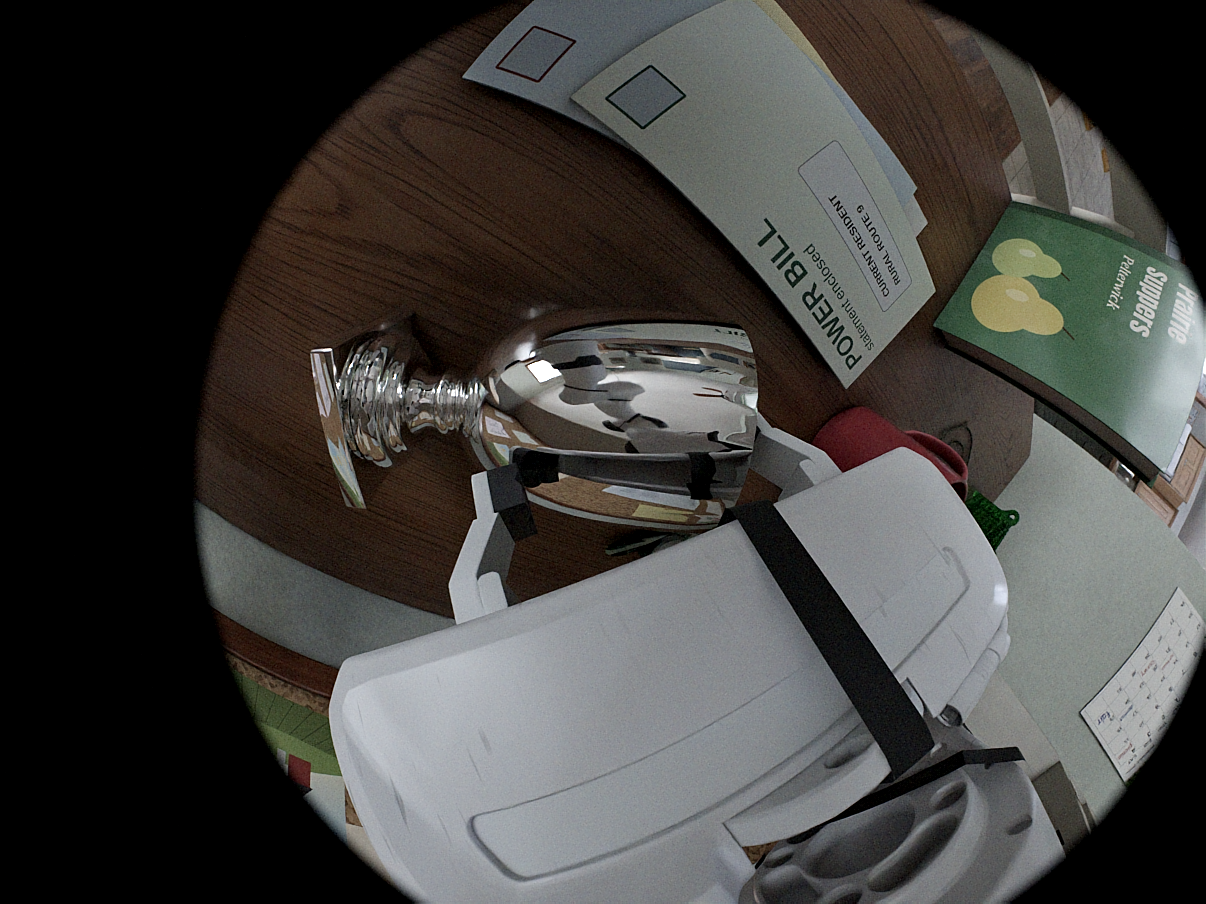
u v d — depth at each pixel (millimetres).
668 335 109
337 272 81
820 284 172
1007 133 718
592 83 77
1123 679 258
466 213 100
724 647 67
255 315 59
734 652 67
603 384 98
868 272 176
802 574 76
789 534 85
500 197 102
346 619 150
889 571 87
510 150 90
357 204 69
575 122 93
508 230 113
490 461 103
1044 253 158
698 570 77
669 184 126
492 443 98
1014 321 179
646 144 103
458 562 72
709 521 128
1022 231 173
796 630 72
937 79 103
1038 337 164
